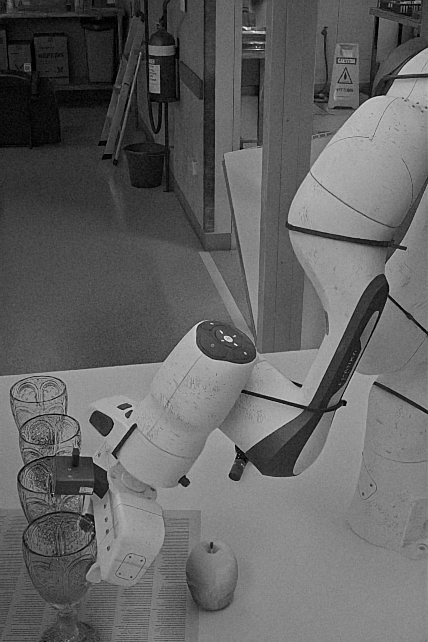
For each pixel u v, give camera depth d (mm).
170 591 1159
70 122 7697
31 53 8037
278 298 3104
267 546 1245
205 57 4296
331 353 903
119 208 5426
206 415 893
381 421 1188
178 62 5157
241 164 3332
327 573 1194
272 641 1079
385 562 1215
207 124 4441
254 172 3288
